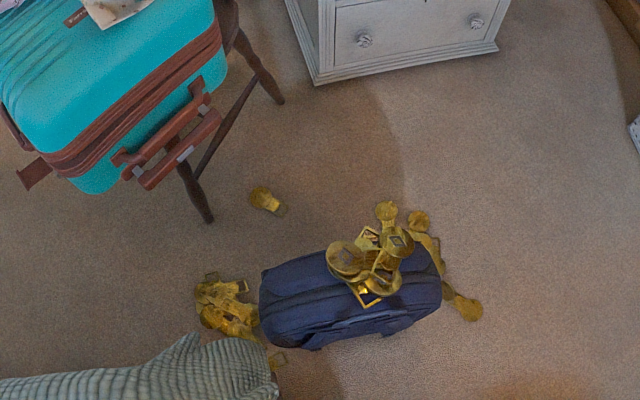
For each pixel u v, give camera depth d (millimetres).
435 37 1216
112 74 531
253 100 1264
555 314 1045
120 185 1172
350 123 1237
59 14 531
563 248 1108
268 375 657
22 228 1125
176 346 573
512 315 1048
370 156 1201
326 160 1196
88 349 1011
